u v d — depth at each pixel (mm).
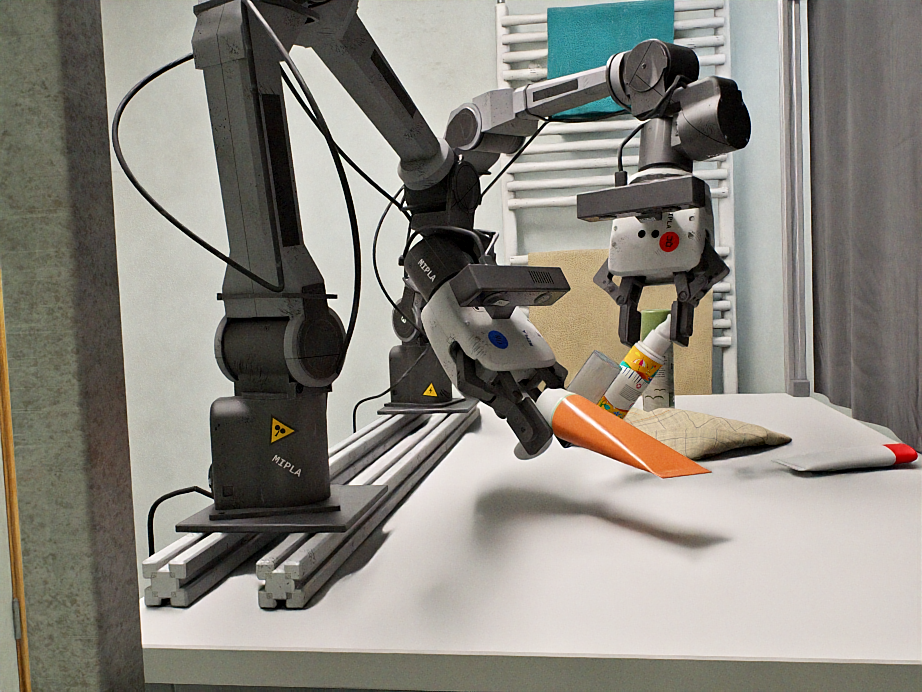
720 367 2005
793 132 1466
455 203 851
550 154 2025
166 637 521
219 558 631
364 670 491
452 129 1135
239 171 643
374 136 2079
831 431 1122
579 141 1932
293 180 661
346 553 654
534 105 1049
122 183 2173
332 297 671
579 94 999
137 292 2187
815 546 645
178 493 702
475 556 655
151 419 2204
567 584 585
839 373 1335
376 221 2092
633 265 900
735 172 1972
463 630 513
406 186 857
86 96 356
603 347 1931
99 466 356
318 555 590
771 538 669
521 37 1928
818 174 1446
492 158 1182
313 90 2092
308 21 670
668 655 467
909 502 758
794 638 482
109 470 364
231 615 553
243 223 651
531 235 2044
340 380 2130
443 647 489
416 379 1251
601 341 1932
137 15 2139
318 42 727
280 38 641
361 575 621
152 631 531
